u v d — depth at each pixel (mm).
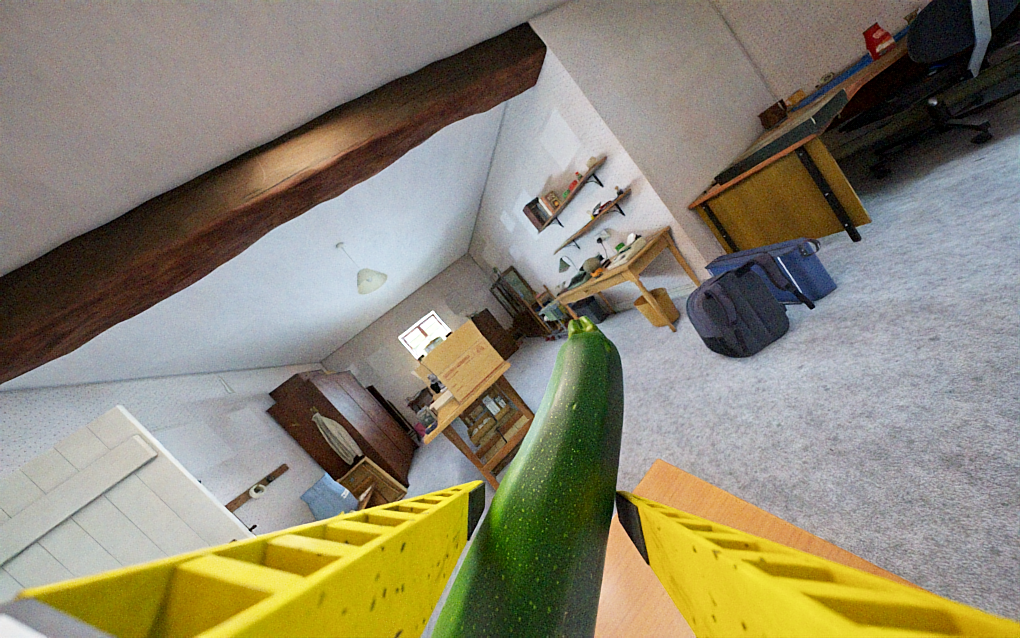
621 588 256
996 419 541
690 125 1821
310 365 4094
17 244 859
